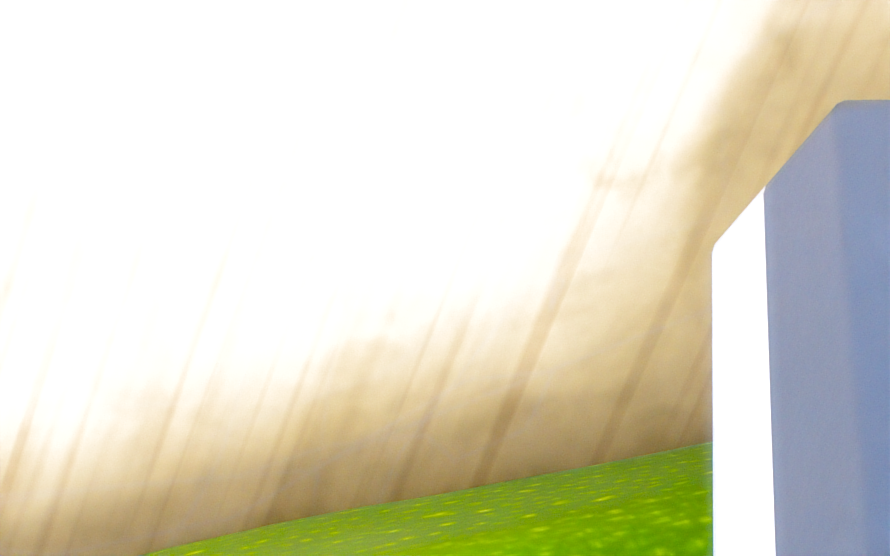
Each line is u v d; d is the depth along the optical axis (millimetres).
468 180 113
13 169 106
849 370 75
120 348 112
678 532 97
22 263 108
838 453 72
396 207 112
